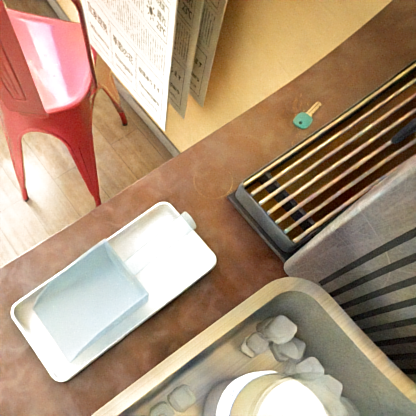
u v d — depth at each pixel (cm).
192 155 48.7
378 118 46.9
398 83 48.1
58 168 146.7
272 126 49.8
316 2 69.6
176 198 46.9
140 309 42.4
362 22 65.6
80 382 40.4
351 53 52.6
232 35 87.1
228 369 40.4
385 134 46.3
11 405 39.8
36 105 94.8
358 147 42.9
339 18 67.7
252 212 42.9
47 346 41.3
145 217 45.2
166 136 144.3
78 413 39.5
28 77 84.4
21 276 44.1
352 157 45.5
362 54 52.4
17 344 41.7
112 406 30.2
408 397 30.2
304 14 71.7
